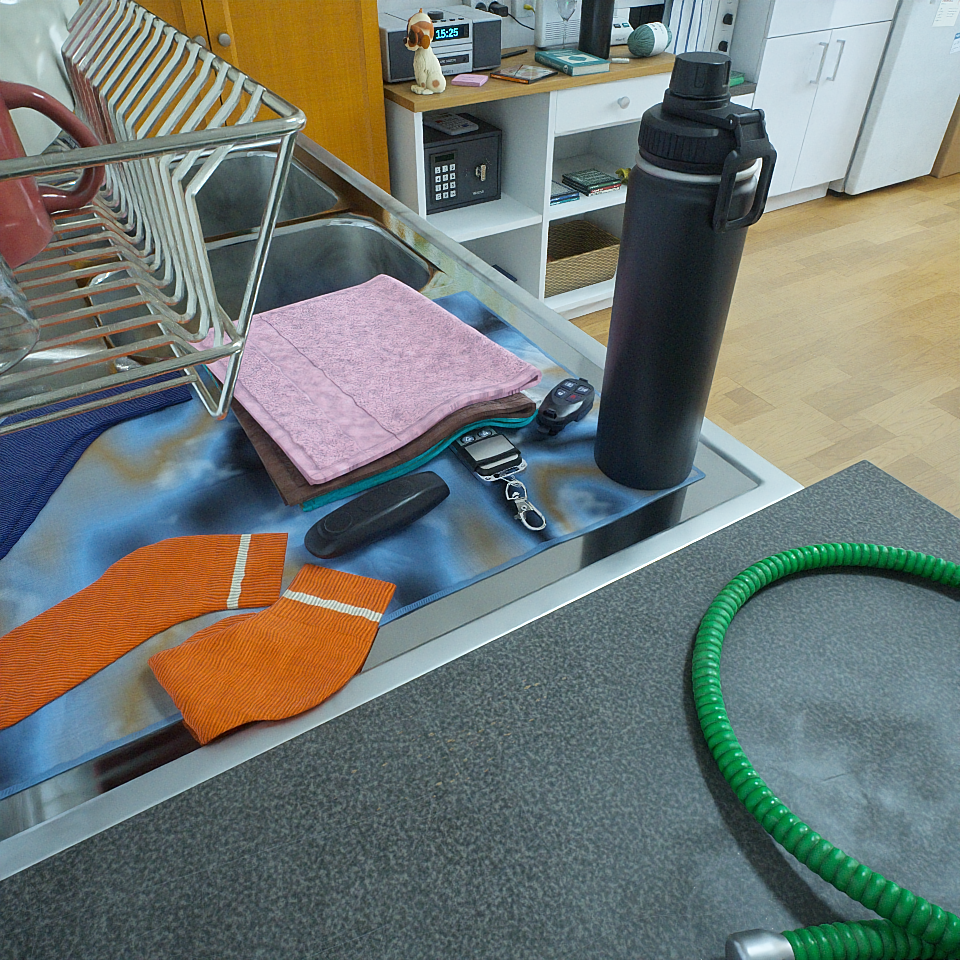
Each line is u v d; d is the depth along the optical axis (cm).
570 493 55.1
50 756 39.3
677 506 54.1
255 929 31.6
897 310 264.9
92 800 37.3
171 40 34.2
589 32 213.6
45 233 35.8
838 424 213.8
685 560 47.6
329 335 67.1
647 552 50.1
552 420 59.2
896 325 256.8
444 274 82.4
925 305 267.7
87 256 35.5
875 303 268.7
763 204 42.4
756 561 47.6
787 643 42.8
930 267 291.1
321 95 183.1
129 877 33.2
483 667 41.5
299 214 114.9
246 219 118.6
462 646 44.3
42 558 50.0
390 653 44.4
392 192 212.9
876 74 310.7
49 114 35.0
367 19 178.3
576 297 254.0
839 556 46.3
